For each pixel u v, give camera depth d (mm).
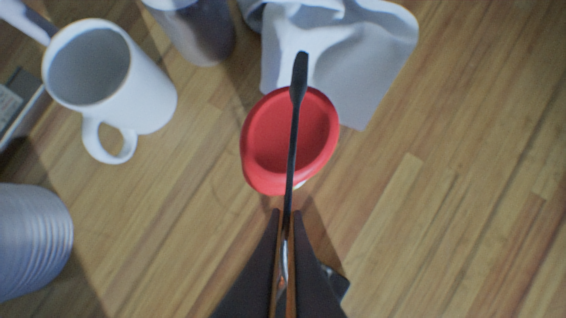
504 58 325
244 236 310
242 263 307
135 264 311
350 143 319
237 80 334
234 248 309
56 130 335
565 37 325
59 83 257
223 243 310
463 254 298
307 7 307
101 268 312
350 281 300
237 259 307
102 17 353
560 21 328
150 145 328
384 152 316
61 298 309
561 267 293
